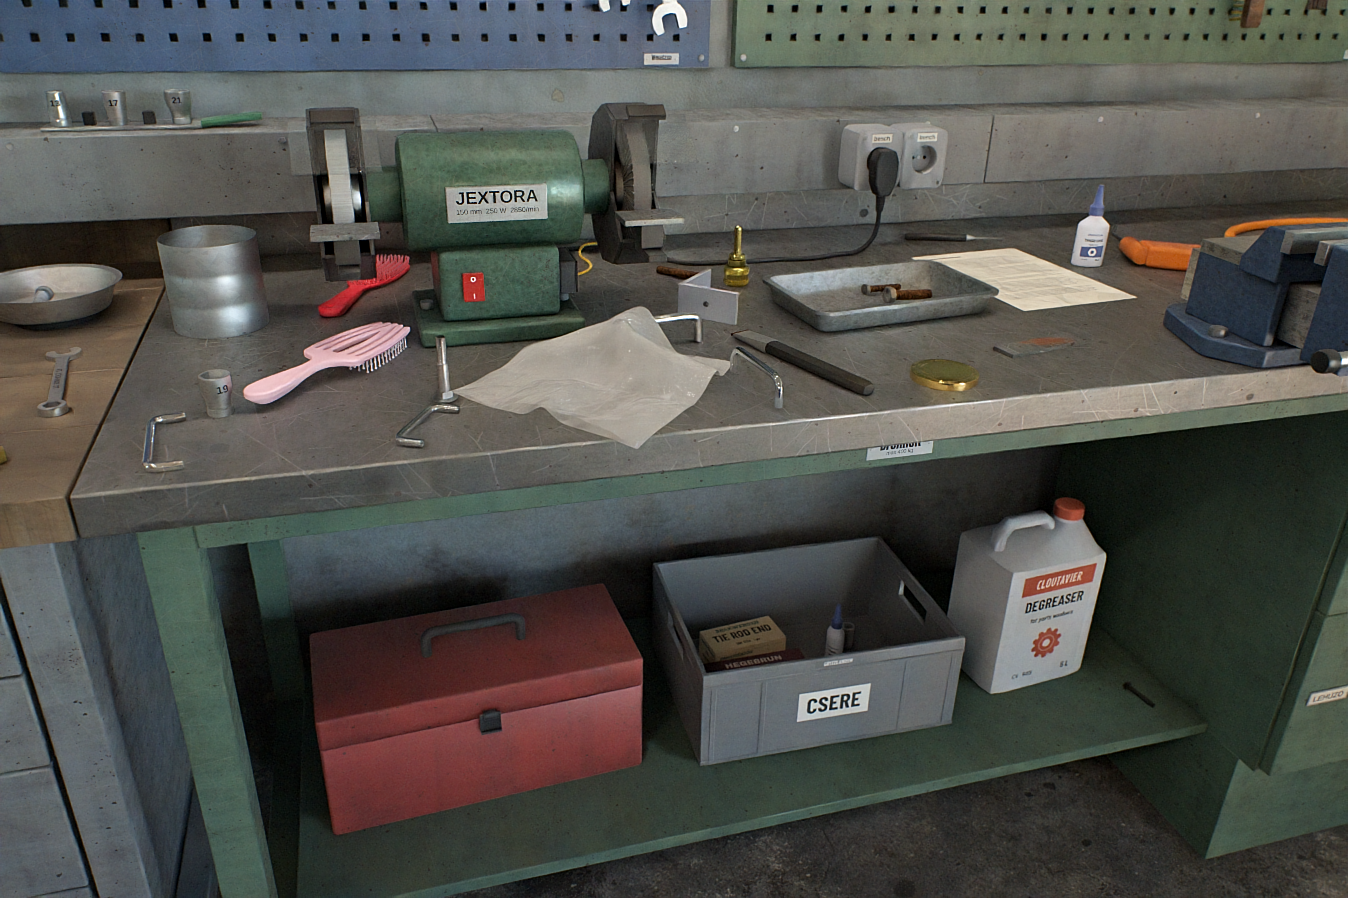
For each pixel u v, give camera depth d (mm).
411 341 1138
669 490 1016
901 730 1567
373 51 1353
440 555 1723
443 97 1421
